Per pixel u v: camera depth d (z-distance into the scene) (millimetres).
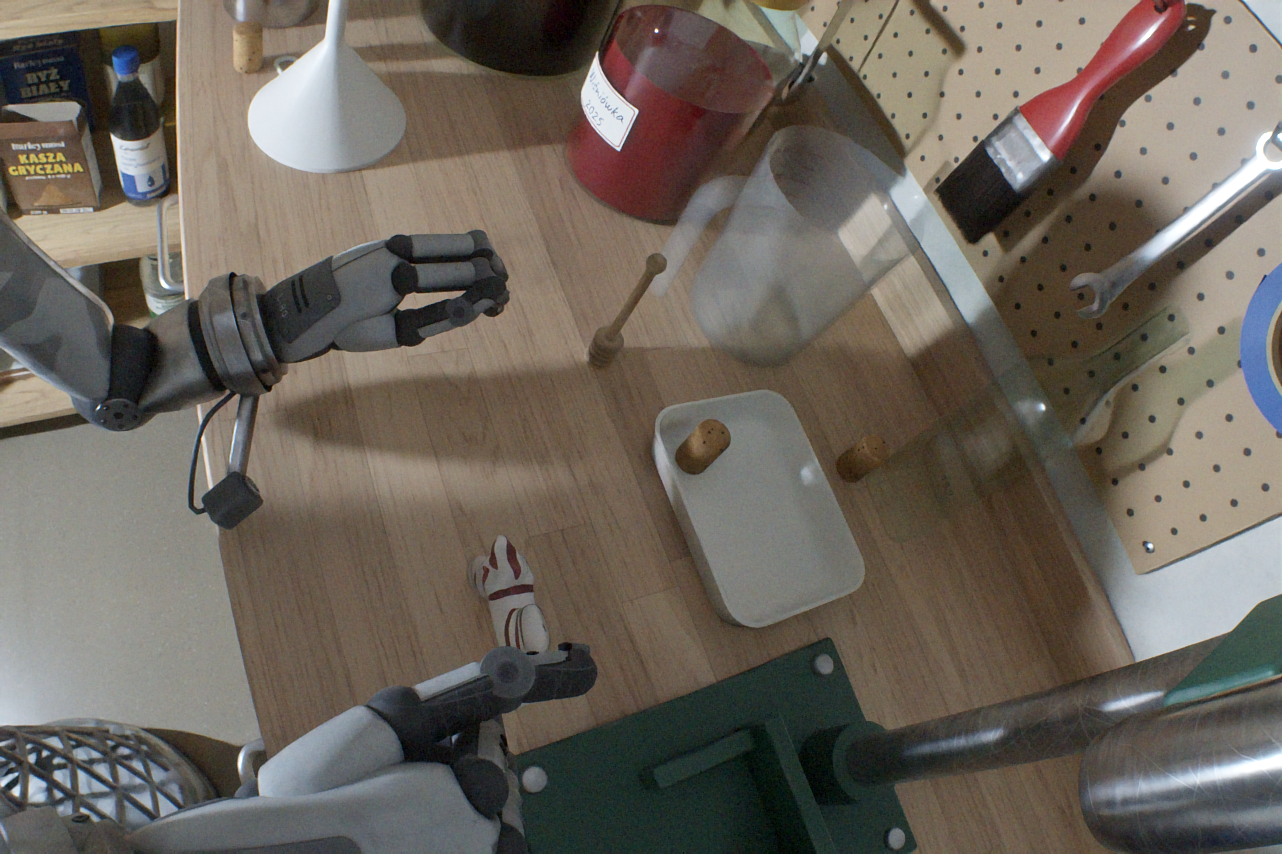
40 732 641
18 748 545
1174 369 436
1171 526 454
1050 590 546
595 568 451
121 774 818
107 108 922
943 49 539
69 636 1007
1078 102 417
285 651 364
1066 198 481
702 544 450
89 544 1080
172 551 1133
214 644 1097
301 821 139
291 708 353
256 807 140
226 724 1051
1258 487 396
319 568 390
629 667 430
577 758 384
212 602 1125
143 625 1064
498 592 373
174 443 1211
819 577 500
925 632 517
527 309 517
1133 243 445
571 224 568
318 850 136
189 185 462
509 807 178
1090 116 449
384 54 585
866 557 527
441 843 149
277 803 142
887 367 625
